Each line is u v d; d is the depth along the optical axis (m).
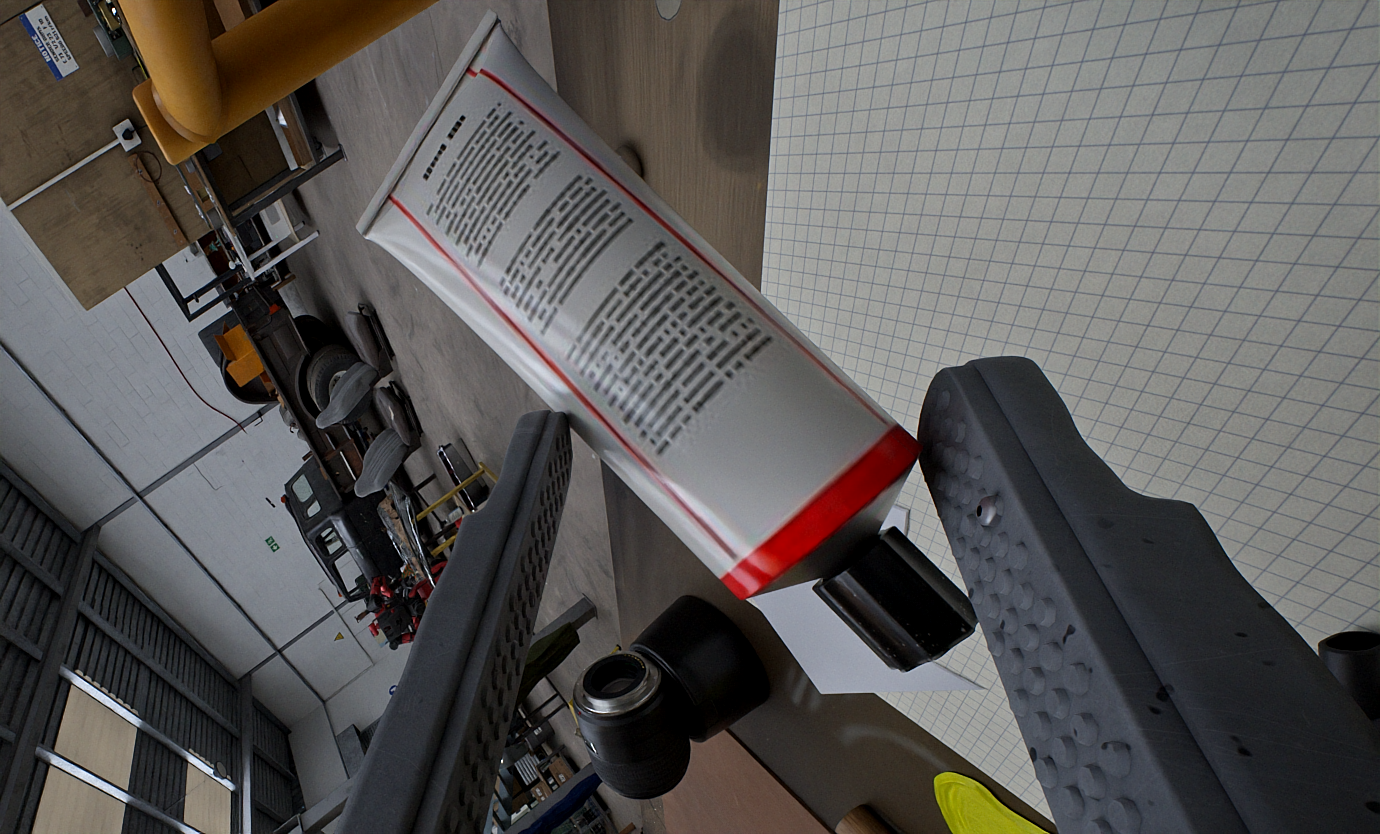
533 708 8.797
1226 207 0.108
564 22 0.233
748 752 0.426
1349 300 0.102
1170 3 0.103
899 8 0.136
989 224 0.142
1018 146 0.130
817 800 0.373
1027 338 0.146
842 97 0.157
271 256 8.516
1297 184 0.100
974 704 0.220
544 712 7.864
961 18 0.128
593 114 0.245
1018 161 0.131
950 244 0.151
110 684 8.711
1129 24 0.108
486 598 0.085
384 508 5.907
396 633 5.030
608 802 6.768
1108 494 0.061
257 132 3.513
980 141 0.135
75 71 3.007
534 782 8.615
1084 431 0.146
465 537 0.097
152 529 9.899
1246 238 0.108
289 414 7.188
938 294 0.160
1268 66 0.097
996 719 0.214
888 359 0.182
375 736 0.074
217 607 11.416
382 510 5.920
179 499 9.845
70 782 7.194
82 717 7.879
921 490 0.194
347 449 7.315
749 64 0.176
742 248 0.211
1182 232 0.115
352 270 4.678
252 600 11.735
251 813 10.352
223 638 11.902
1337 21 0.090
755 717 0.393
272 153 3.606
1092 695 0.053
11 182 3.115
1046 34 0.118
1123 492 0.061
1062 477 0.065
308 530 7.594
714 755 0.492
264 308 6.240
